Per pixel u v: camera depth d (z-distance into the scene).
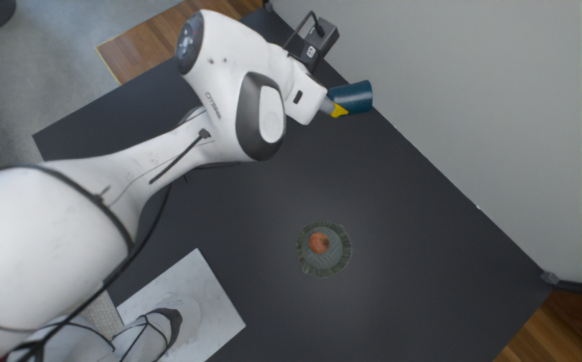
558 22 0.383
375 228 0.772
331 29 0.315
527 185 0.600
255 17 1.064
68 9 2.064
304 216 0.785
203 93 0.236
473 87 0.558
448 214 0.784
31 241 0.118
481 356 0.661
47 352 0.320
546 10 0.385
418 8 0.548
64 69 1.862
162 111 0.914
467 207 0.791
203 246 0.757
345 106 0.479
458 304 0.702
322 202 0.800
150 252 0.753
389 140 0.870
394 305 0.702
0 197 0.117
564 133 0.468
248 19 1.060
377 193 0.808
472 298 0.706
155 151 0.266
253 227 0.775
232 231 0.772
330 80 0.955
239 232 0.770
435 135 0.748
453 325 0.685
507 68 0.479
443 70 0.592
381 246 0.754
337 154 0.854
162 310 0.580
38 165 0.139
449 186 0.814
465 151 0.691
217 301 0.700
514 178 0.617
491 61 0.494
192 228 0.775
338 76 0.960
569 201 0.541
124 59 1.889
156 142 0.271
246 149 0.256
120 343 0.461
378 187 0.815
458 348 0.667
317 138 0.874
